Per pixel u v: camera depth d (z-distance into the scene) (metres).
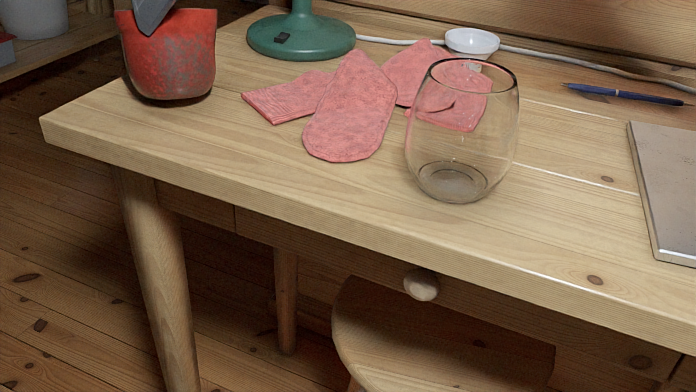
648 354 0.459
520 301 0.486
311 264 1.188
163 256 0.672
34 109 2.084
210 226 1.576
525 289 0.414
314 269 1.192
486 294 0.498
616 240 0.439
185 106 0.588
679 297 0.390
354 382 0.952
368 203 0.463
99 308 1.310
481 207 0.466
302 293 1.249
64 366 1.176
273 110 0.573
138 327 1.270
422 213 0.456
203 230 1.560
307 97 0.601
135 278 1.395
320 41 0.708
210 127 0.554
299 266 1.207
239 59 0.699
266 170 0.496
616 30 0.720
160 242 0.658
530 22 0.758
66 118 0.555
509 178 0.505
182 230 1.555
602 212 0.469
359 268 0.547
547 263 0.413
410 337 0.721
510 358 0.701
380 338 0.717
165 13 0.503
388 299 0.774
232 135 0.544
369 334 0.721
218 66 0.678
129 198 0.627
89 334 1.247
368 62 0.631
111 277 1.394
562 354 1.029
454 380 0.670
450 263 0.431
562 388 1.071
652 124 0.584
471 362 0.693
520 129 0.583
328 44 0.706
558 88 0.674
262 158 0.512
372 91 0.597
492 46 0.697
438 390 0.658
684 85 0.683
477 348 0.711
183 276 0.726
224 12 3.099
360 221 0.447
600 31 0.728
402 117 0.592
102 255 1.458
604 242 0.436
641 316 0.385
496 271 0.417
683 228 0.438
